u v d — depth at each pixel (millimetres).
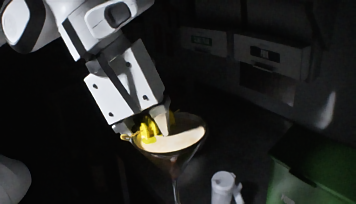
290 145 507
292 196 461
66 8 258
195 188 760
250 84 808
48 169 2665
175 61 1587
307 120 766
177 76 1617
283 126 883
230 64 1134
